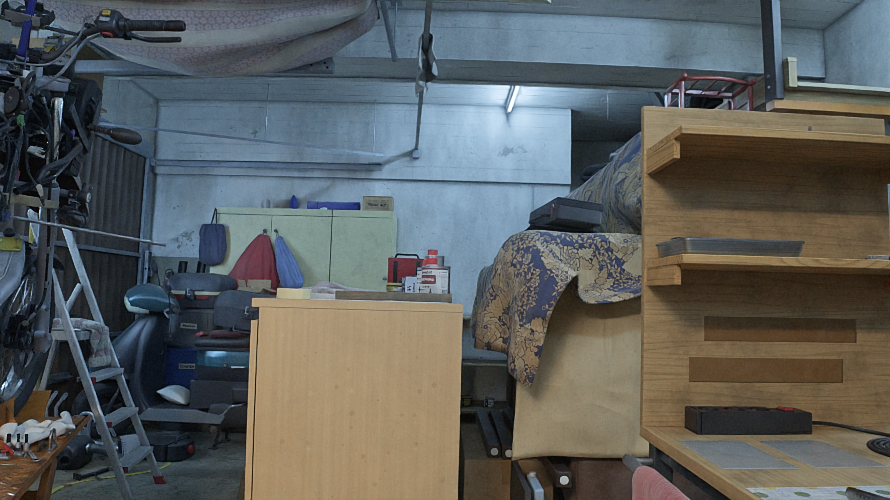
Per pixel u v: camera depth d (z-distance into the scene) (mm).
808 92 2866
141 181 5047
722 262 917
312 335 1578
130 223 4897
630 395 1796
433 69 3131
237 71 2692
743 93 3273
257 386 1554
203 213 5260
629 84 3816
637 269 1844
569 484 1747
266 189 5278
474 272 5229
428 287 1802
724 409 1022
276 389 1558
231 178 5285
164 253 5231
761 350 1073
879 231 1091
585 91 4848
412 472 1576
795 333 1075
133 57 2688
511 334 1806
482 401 5144
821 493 675
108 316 4602
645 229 1089
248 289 4304
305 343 1575
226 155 5266
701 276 1083
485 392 5149
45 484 1689
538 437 1788
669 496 813
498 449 2067
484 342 1945
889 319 1078
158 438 3564
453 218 5264
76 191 1924
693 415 1014
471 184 5288
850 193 1096
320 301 1586
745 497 684
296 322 1576
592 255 1836
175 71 2716
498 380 5157
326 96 5155
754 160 1087
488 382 5156
